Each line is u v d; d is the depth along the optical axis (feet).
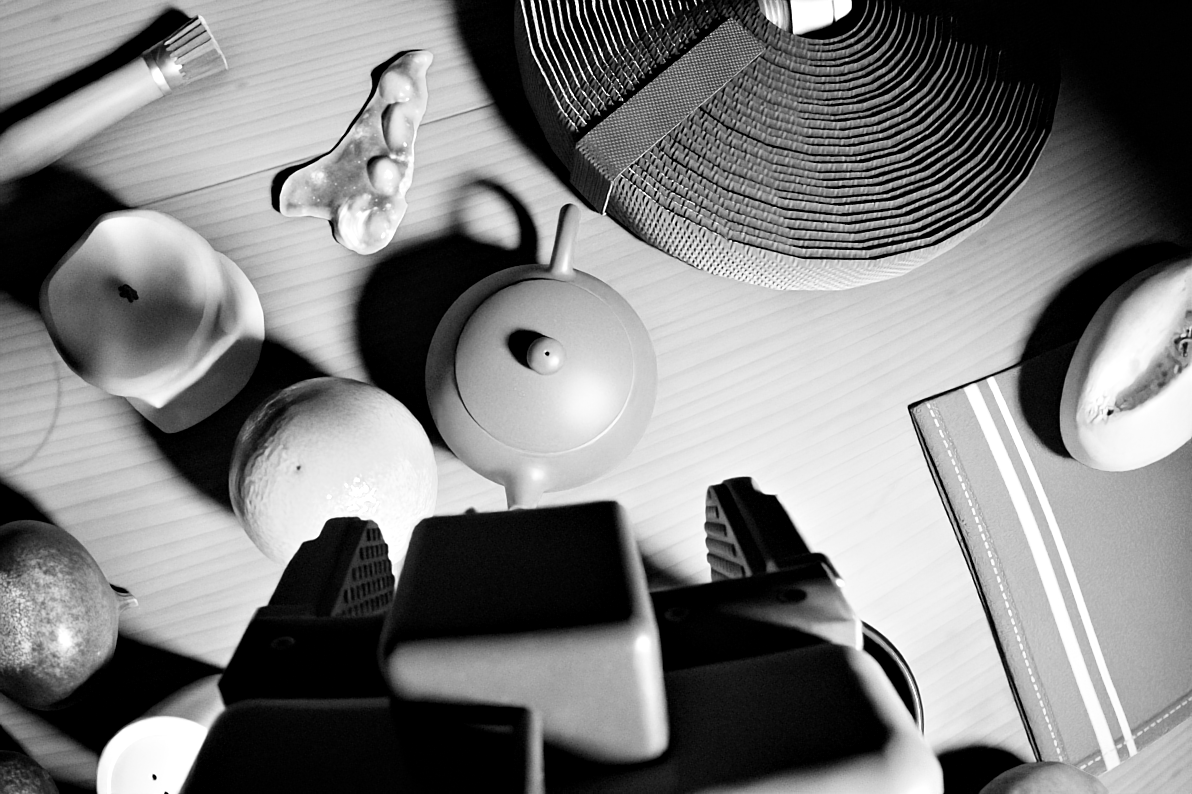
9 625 0.740
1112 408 1.124
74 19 1.363
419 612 0.297
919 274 1.342
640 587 0.314
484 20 1.471
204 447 1.070
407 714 0.271
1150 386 1.128
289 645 0.368
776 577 0.417
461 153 1.347
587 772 0.278
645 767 0.279
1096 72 1.593
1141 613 1.083
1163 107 1.575
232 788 0.260
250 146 1.301
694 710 0.312
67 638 0.760
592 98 1.260
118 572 0.963
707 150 1.229
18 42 1.325
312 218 1.260
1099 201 1.450
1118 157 1.502
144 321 0.939
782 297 1.297
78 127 1.205
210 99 1.330
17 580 0.772
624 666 0.280
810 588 0.402
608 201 1.279
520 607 0.300
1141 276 1.286
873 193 1.243
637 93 1.254
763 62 1.325
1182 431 1.112
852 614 0.373
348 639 0.377
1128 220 1.438
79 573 0.827
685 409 1.195
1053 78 1.381
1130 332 1.192
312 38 1.410
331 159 1.303
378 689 0.341
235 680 0.336
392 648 0.276
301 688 0.337
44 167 1.209
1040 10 1.461
